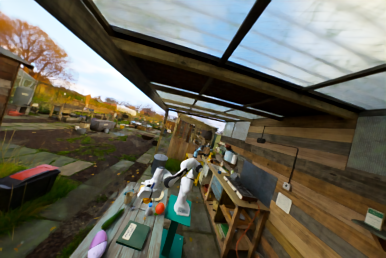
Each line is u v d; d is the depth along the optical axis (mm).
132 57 718
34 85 4050
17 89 3550
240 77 630
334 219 742
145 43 565
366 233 608
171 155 3881
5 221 873
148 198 731
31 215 1019
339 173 786
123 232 676
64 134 3225
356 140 781
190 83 999
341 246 678
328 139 905
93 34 373
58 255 820
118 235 662
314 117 1055
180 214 999
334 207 760
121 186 1827
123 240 632
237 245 1269
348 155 770
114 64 519
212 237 1382
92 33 369
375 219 557
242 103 1296
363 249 601
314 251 784
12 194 921
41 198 1145
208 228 1504
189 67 588
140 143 4859
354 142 778
